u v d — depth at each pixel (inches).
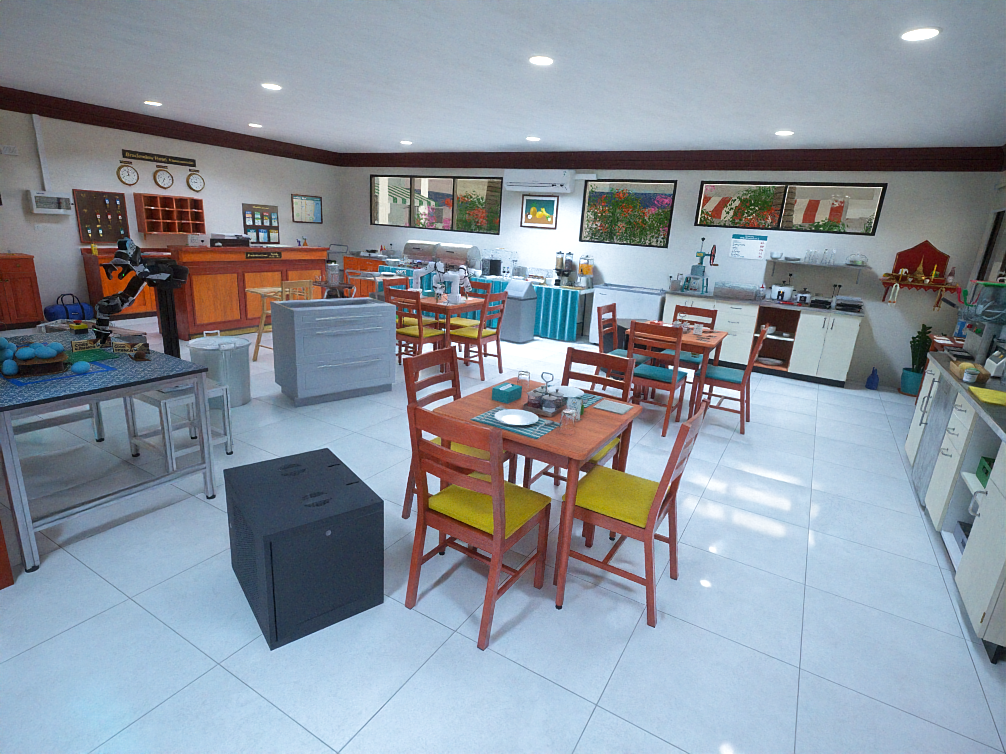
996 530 86.02
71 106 254.89
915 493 141.51
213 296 248.86
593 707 71.41
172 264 117.79
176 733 64.28
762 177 260.01
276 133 313.30
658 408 196.17
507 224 336.00
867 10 99.58
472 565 99.06
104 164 271.57
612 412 98.17
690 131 222.74
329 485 86.21
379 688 72.06
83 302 275.16
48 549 95.82
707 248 279.23
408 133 278.40
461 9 111.38
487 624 78.81
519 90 174.30
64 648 75.27
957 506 112.85
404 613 85.94
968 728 72.51
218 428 152.20
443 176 353.80
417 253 350.18
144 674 71.93
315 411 170.12
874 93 151.92
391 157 369.62
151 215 294.07
